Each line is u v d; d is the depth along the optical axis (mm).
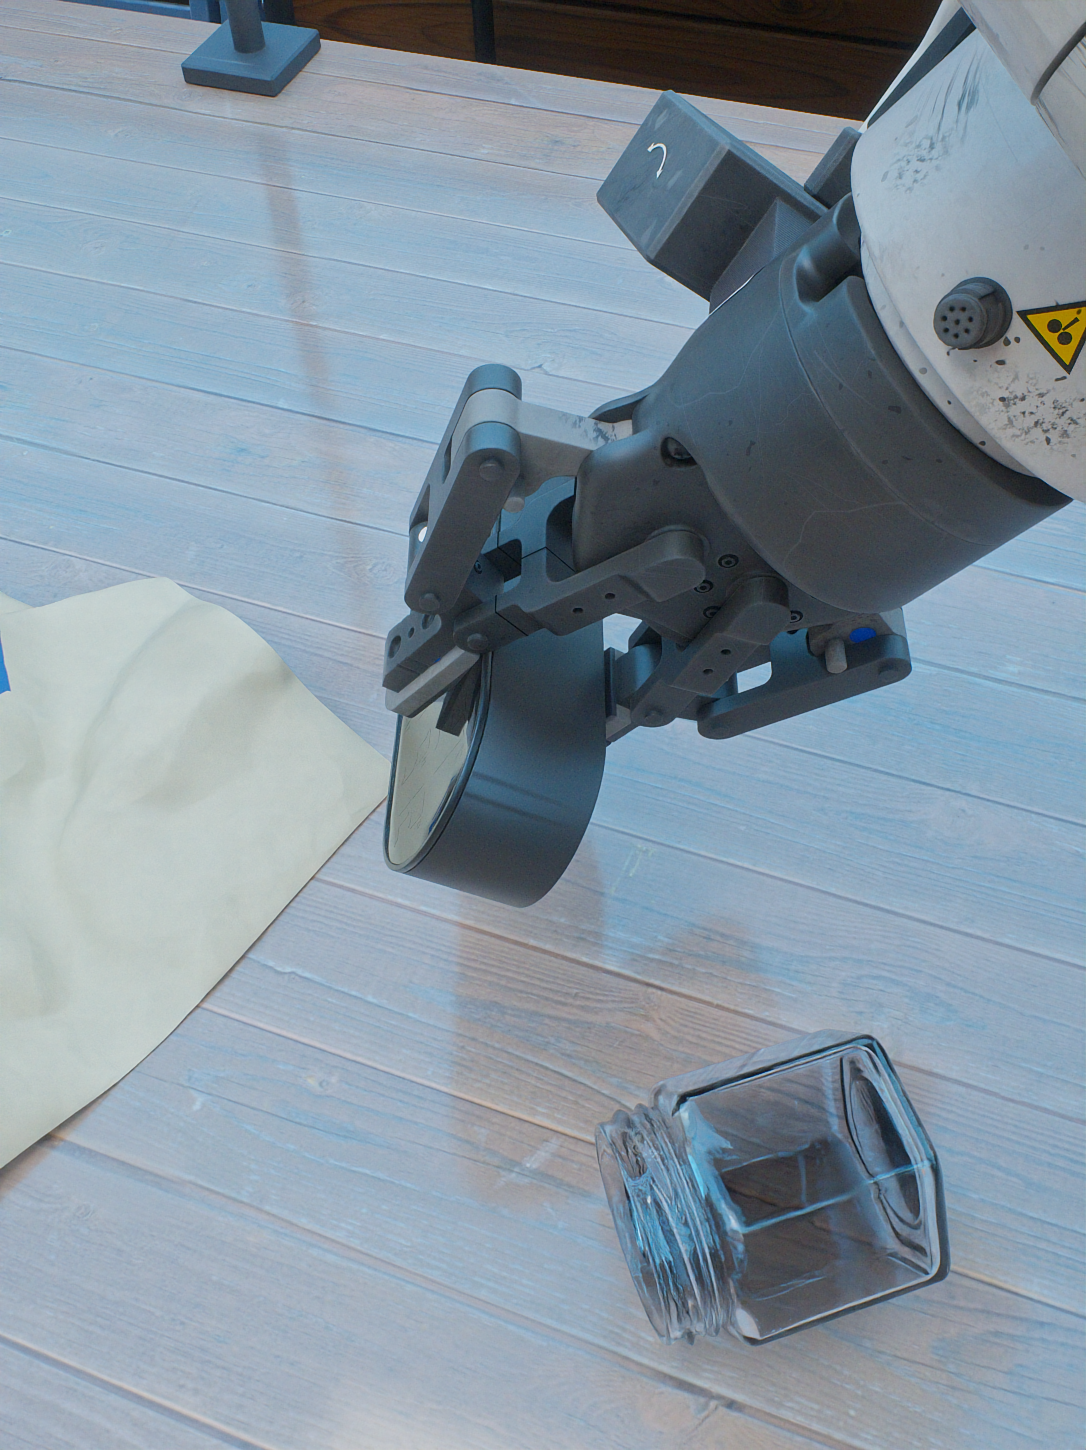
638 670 378
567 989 456
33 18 880
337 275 699
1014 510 269
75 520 599
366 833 495
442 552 319
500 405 297
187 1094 438
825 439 266
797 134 762
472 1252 406
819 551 280
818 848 484
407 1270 403
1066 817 488
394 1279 402
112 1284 404
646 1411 378
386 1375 386
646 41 1459
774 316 272
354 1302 398
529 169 750
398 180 749
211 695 482
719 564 323
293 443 623
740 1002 450
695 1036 444
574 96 795
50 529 596
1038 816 489
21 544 591
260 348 665
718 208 328
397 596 564
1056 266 226
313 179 753
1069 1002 446
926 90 248
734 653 343
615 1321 392
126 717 483
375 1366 388
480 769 336
